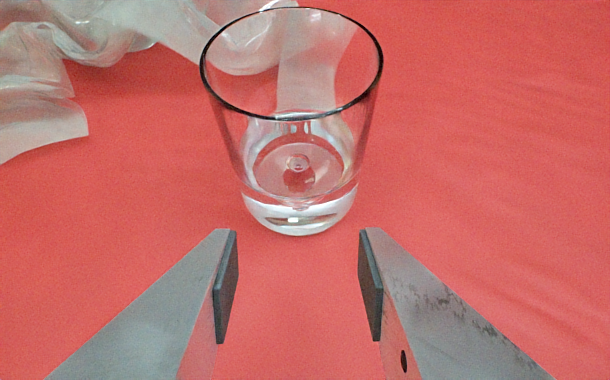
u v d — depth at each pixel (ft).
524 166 0.966
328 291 0.800
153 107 1.115
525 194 0.921
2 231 0.902
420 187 0.939
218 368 0.727
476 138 1.021
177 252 0.859
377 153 1.002
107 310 0.794
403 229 0.876
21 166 1.003
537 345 0.740
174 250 0.862
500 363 0.281
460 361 0.281
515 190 0.928
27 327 0.783
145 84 1.168
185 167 0.992
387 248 0.424
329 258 0.841
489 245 0.851
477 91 1.118
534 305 0.779
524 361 0.283
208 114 1.096
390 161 0.987
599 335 0.750
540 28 1.259
